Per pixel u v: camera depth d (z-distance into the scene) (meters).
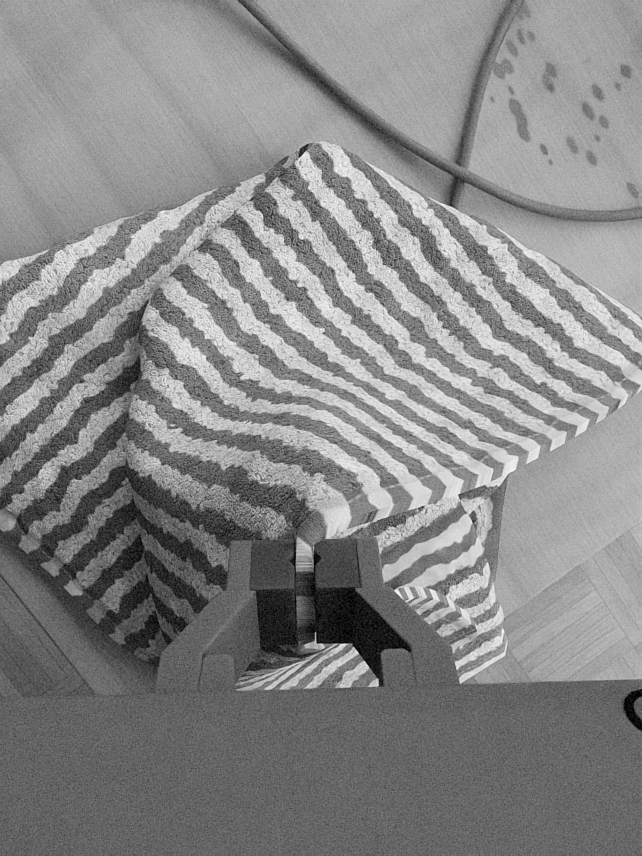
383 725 0.116
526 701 0.120
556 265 0.274
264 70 0.283
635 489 0.314
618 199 0.300
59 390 0.271
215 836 0.103
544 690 0.122
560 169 0.297
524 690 0.122
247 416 0.233
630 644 1.132
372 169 0.268
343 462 0.185
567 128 0.295
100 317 0.265
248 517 0.192
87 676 0.302
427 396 0.241
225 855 0.101
